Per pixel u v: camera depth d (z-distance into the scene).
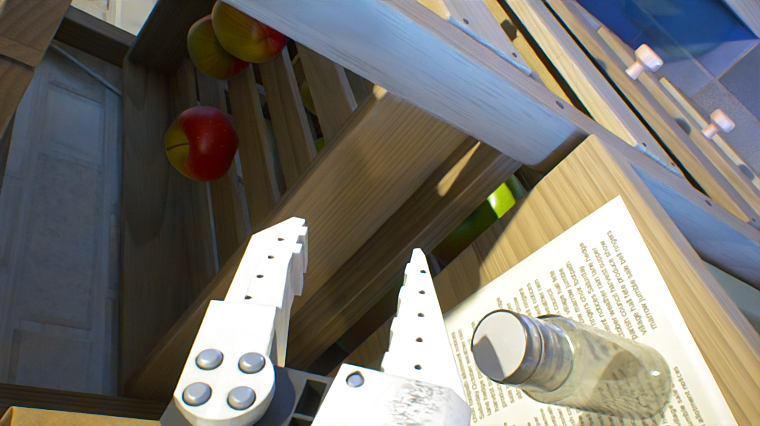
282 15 0.274
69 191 0.678
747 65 1.234
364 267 0.455
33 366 0.529
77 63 0.802
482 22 0.386
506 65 0.358
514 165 0.397
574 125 0.370
